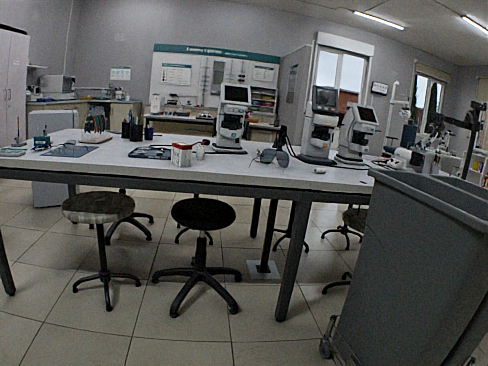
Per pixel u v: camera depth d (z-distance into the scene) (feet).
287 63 17.233
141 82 17.780
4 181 8.826
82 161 3.378
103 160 3.539
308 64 14.081
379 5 13.102
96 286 4.675
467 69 18.831
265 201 10.412
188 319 4.324
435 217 2.128
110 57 16.944
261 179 3.656
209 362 3.537
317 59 18.955
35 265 4.804
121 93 16.949
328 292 5.440
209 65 17.931
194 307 4.631
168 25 16.827
